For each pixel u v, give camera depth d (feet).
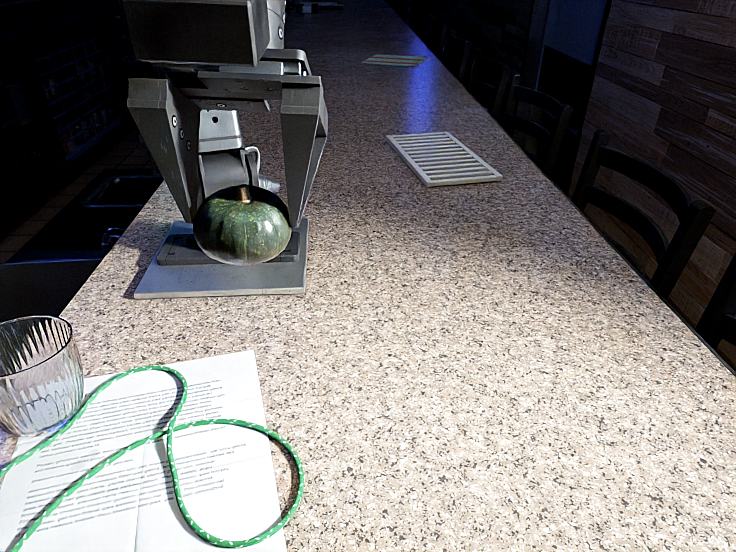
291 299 2.197
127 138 15.751
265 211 1.264
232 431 1.592
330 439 1.567
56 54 12.273
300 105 1.138
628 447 1.551
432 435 1.581
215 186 2.146
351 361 1.865
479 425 1.616
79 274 3.638
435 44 11.784
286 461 1.500
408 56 7.237
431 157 3.662
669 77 7.427
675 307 7.368
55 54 12.228
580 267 2.429
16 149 10.427
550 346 1.941
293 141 1.173
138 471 1.472
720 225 6.464
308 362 1.860
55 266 3.599
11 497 1.407
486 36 16.536
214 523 1.339
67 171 12.413
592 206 9.702
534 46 12.952
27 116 11.338
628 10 8.464
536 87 13.314
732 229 6.273
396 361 1.866
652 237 3.808
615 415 1.656
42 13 11.517
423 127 4.367
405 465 1.489
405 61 6.912
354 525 1.335
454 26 21.065
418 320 2.075
